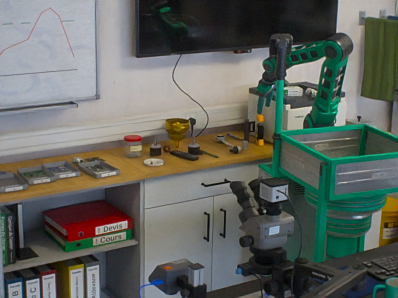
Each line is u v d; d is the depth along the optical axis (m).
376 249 2.920
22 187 3.292
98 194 3.889
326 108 3.587
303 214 3.712
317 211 3.192
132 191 3.646
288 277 2.214
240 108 4.230
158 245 3.705
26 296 3.426
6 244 3.336
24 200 3.289
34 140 3.650
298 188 3.663
